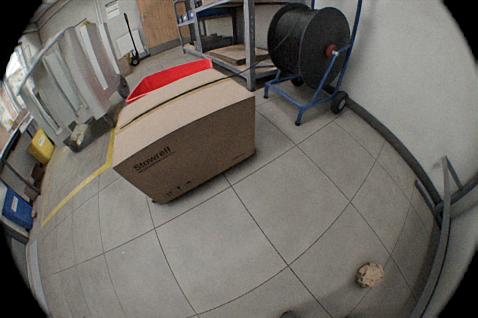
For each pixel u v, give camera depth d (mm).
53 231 264
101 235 360
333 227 387
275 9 750
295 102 614
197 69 993
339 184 477
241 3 686
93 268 255
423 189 343
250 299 279
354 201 428
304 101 802
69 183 506
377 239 320
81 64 339
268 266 340
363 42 437
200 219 436
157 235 396
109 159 610
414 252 210
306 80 531
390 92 455
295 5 393
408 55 242
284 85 927
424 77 214
